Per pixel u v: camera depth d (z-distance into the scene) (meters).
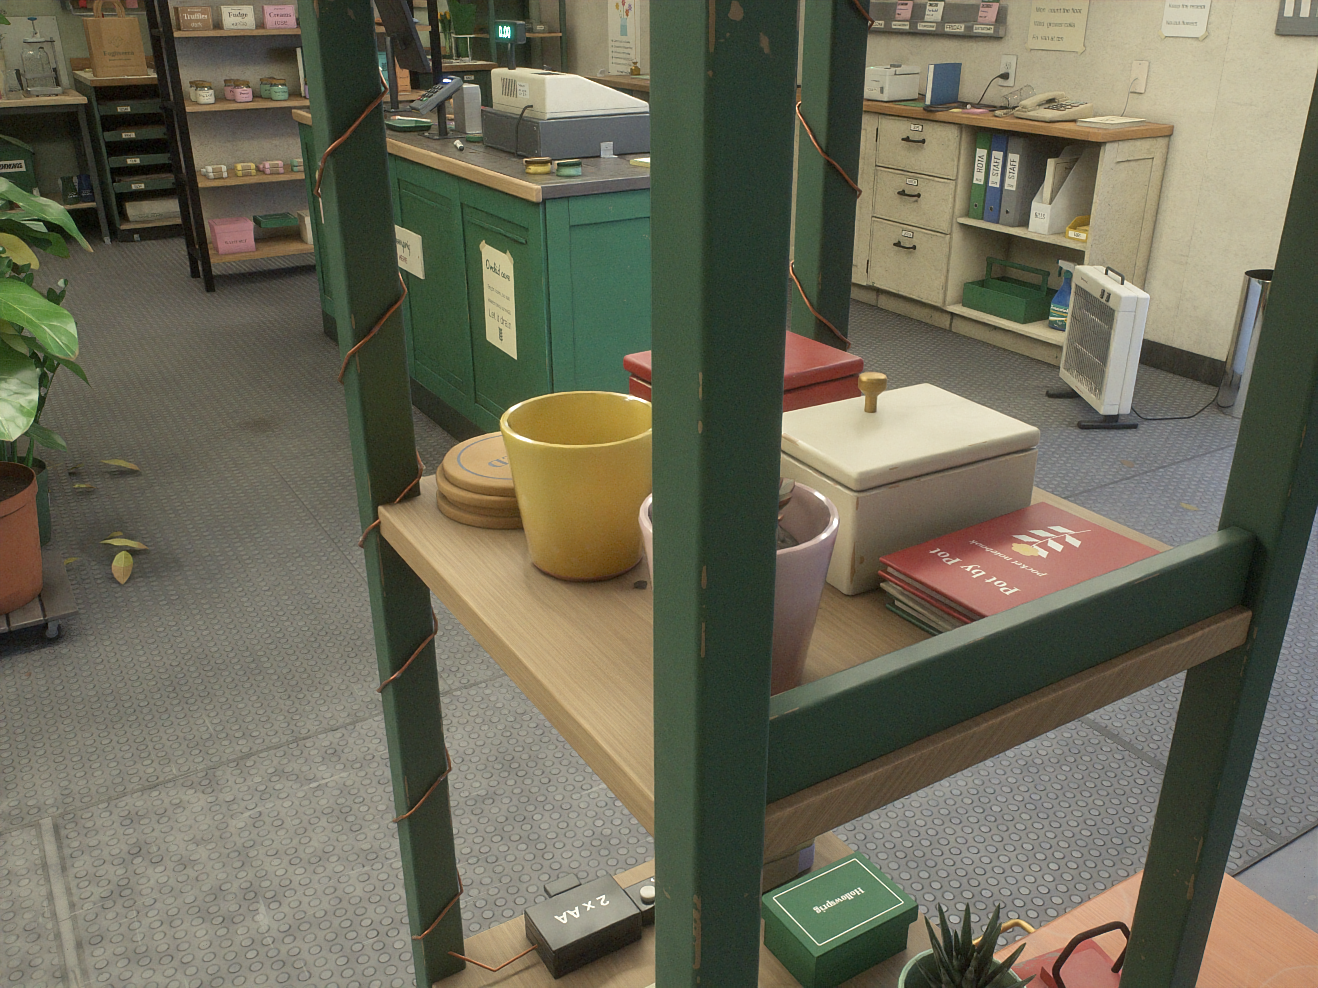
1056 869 1.971
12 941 1.827
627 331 3.190
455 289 3.554
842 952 0.728
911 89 5.051
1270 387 0.475
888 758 0.409
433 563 0.547
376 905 1.897
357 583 2.918
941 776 0.424
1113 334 3.742
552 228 2.957
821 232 0.700
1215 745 0.537
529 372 3.209
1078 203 4.480
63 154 6.965
